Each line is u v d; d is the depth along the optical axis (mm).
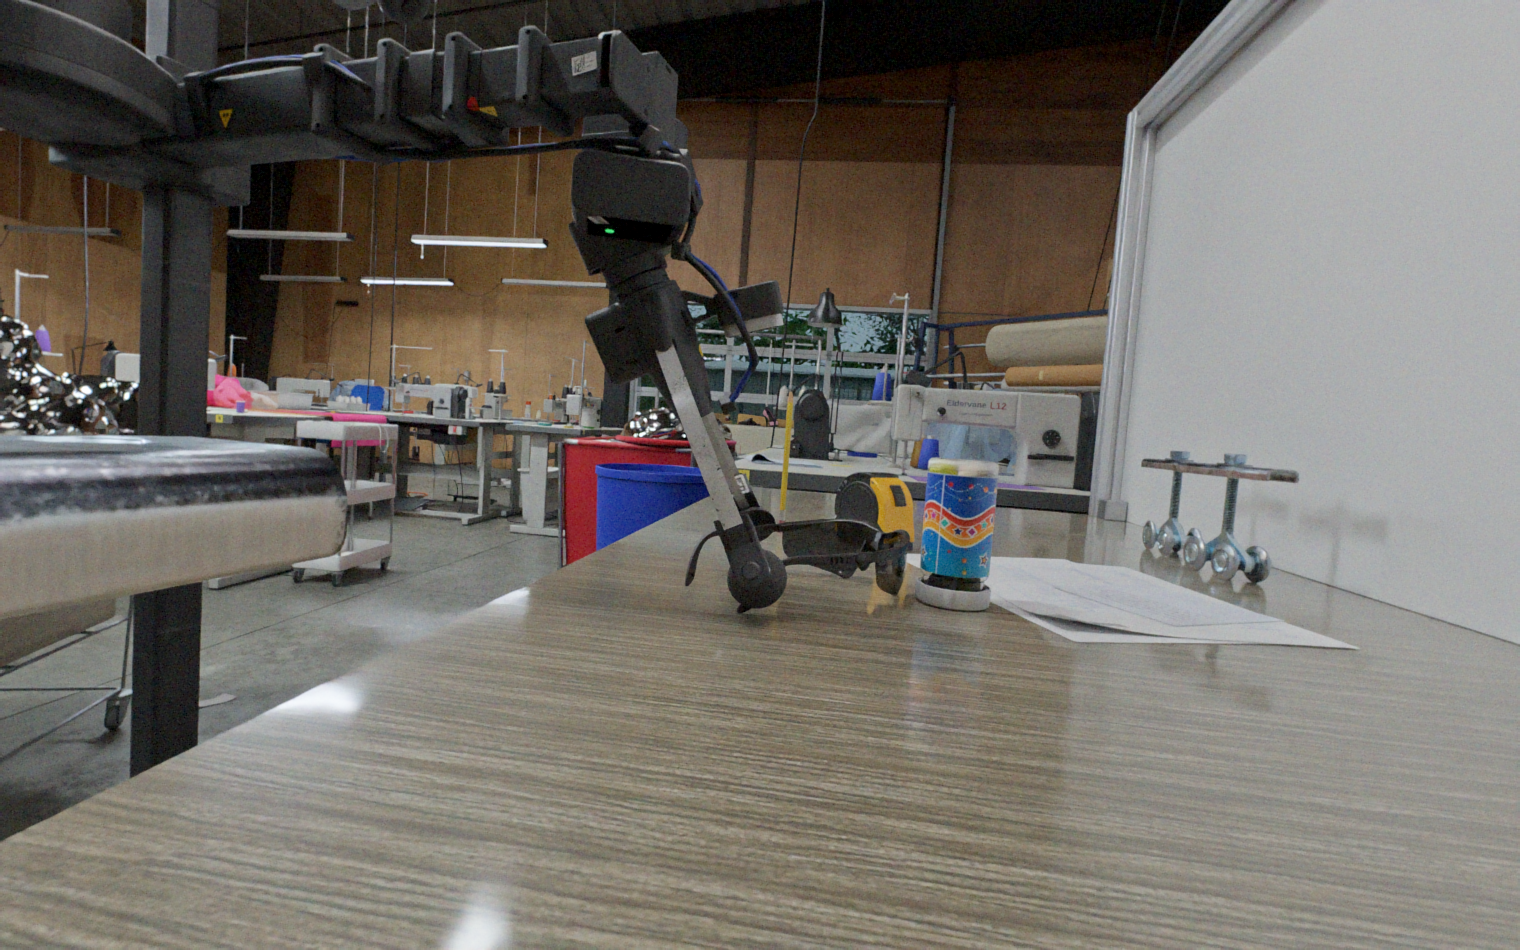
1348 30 779
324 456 87
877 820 230
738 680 347
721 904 184
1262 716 347
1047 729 313
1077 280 6452
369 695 299
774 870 200
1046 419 1749
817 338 6370
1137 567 771
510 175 9496
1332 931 190
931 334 8744
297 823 206
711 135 9092
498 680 325
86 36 435
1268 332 883
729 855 206
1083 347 4437
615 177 423
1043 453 1754
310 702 288
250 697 1971
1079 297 6362
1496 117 588
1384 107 716
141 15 7877
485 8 7617
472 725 278
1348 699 382
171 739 625
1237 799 261
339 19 8221
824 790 246
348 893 179
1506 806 270
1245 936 186
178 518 68
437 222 9670
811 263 8997
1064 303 6775
